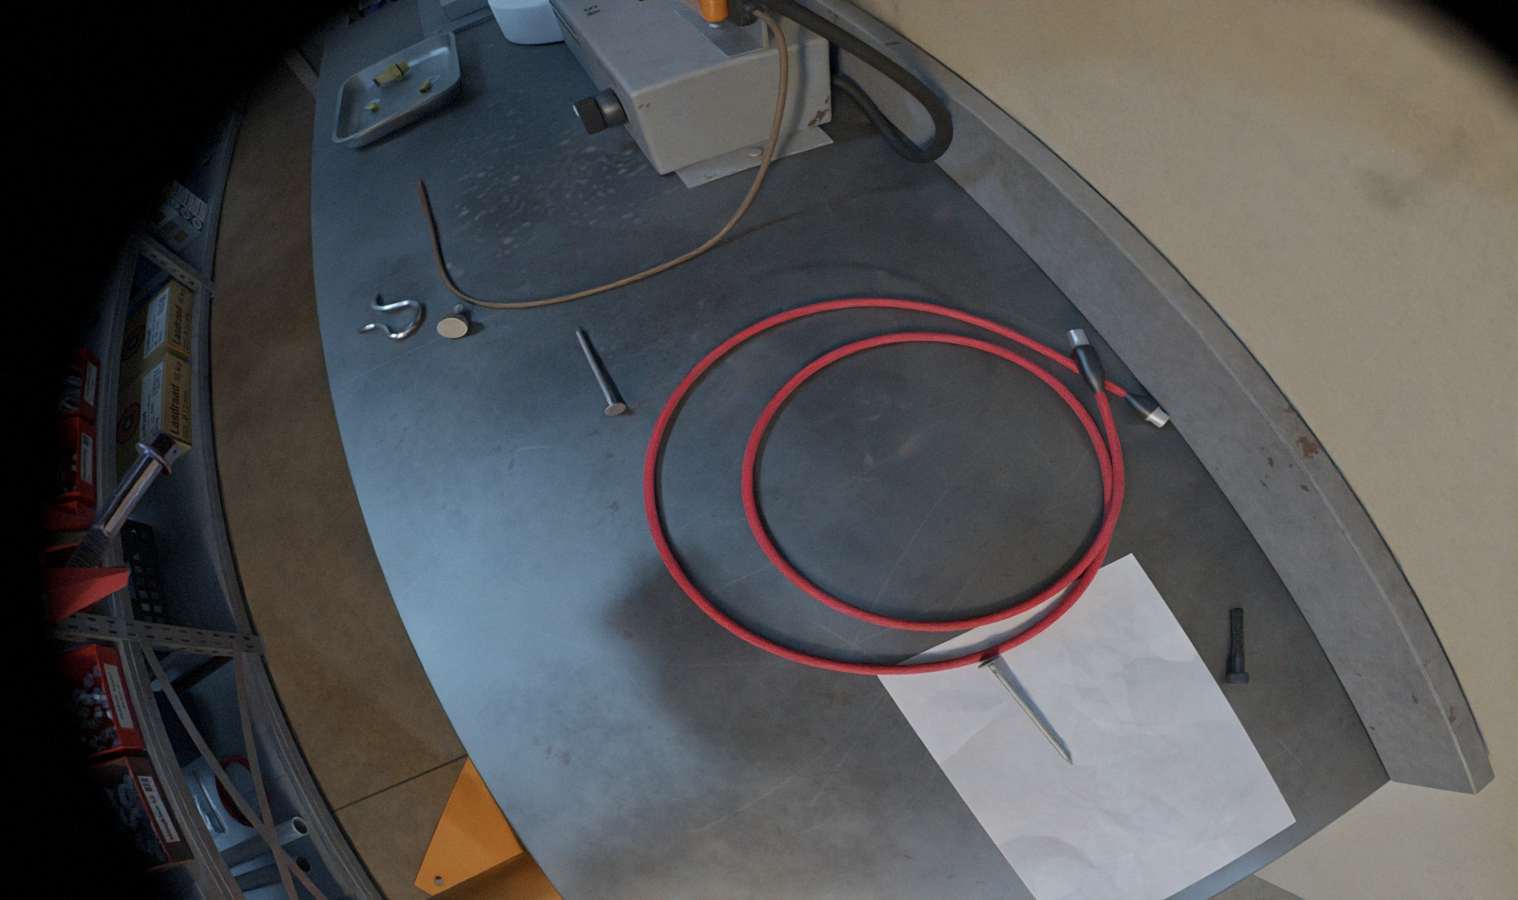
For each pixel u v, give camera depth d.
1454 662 0.259
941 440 0.338
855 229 0.363
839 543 0.326
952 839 0.299
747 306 0.351
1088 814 0.303
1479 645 0.239
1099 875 0.296
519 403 0.336
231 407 1.265
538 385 0.339
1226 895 1.120
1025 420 0.342
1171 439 0.342
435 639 0.309
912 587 0.323
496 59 0.405
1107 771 0.307
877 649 0.317
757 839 0.296
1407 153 0.149
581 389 0.339
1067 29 0.229
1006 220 0.356
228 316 1.323
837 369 0.344
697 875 0.291
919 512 0.330
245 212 1.411
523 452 0.331
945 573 0.325
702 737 0.306
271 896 0.961
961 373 0.346
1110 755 0.309
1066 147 0.300
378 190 0.371
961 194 0.372
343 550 1.204
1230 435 0.303
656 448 0.328
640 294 0.351
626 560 0.321
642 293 0.351
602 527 0.324
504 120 0.385
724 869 0.292
